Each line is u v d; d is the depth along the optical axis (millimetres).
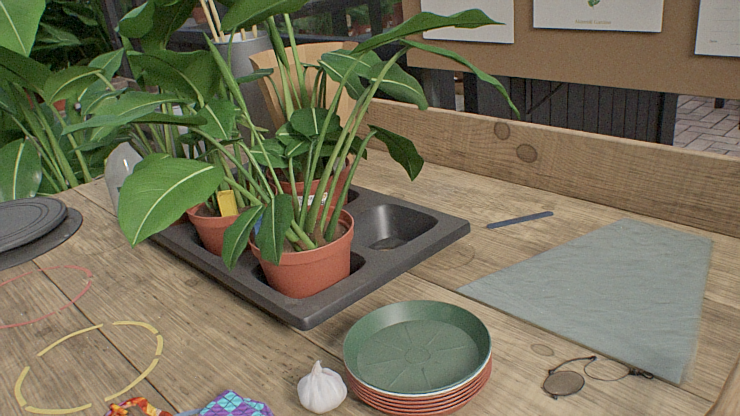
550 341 704
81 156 1765
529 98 1768
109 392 706
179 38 2364
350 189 1053
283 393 673
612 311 738
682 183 894
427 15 665
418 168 778
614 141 950
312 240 795
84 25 4600
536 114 1823
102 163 2199
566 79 993
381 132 746
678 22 833
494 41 1065
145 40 870
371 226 972
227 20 784
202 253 889
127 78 2618
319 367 633
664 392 611
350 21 5661
